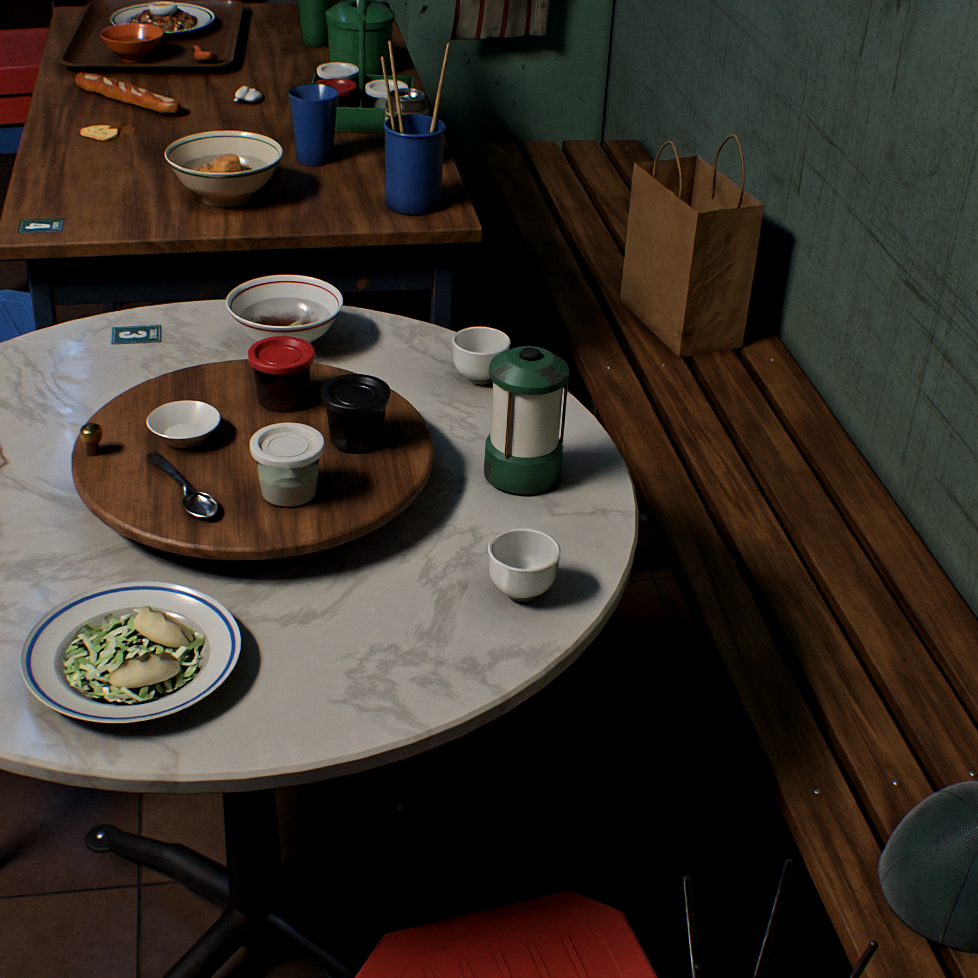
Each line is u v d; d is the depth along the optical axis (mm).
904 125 2016
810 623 1865
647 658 2481
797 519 2057
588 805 2191
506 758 2267
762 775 2260
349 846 2037
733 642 1825
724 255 2362
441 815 2161
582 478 1577
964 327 1888
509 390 1476
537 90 3496
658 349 2458
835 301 2286
